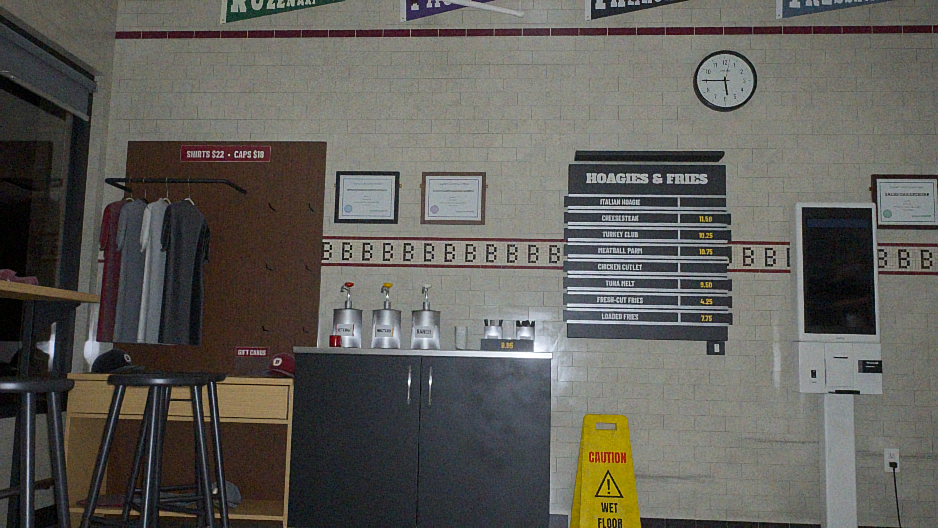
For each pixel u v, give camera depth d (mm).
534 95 4249
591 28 4264
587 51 4255
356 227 4239
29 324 3643
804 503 3916
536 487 3487
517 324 3975
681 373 4030
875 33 4150
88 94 4312
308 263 4210
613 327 4043
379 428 3566
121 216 3797
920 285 3993
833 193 4076
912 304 3985
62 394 4120
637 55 4233
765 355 4010
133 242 3892
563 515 3988
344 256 4223
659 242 4075
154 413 2647
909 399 3935
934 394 3929
